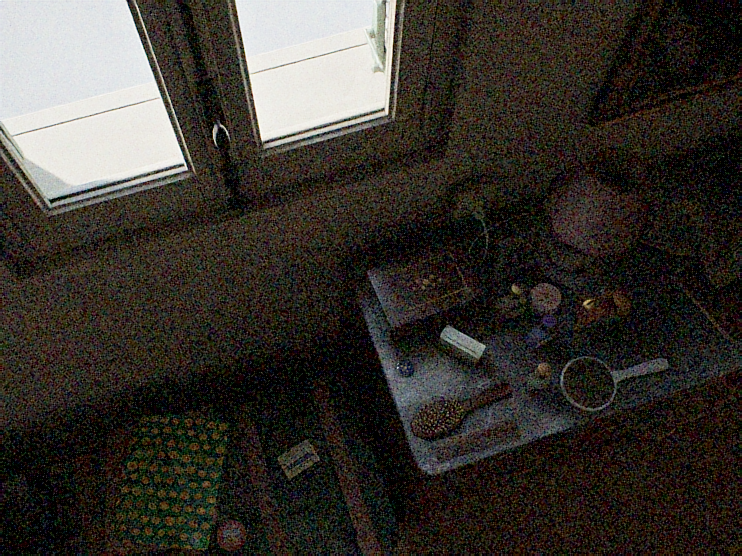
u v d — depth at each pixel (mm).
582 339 1621
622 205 1401
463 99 1300
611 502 2326
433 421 1529
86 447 2267
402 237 1710
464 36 1173
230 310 1752
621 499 2330
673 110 1597
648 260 1697
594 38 1269
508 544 2274
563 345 1615
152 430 1895
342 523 1821
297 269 1677
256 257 1563
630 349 1613
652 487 2345
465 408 1546
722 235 1701
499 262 1615
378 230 1638
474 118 1366
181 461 1864
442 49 1210
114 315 1583
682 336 1626
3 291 1359
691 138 1752
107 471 1861
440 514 2305
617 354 1608
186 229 1388
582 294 1662
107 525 1807
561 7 1166
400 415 1552
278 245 1548
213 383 2155
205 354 1941
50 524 1965
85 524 1805
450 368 1591
